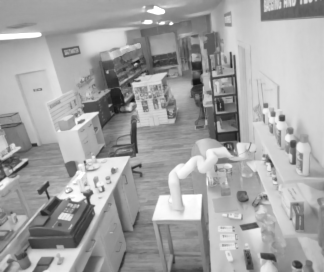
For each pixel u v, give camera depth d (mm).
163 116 7157
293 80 1557
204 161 2115
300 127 1521
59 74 6672
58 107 5366
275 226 1921
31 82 6798
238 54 3743
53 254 2049
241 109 4034
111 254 2673
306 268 1402
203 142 3133
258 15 2286
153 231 3396
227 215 2088
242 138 4386
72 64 7388
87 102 7590
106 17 4492
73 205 2332
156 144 6047
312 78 1279
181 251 3011
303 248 1676
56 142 7376
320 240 1176
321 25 1127
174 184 2249
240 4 3174
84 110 7701
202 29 13021
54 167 5837
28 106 7072
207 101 5333
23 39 6033
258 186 2404
